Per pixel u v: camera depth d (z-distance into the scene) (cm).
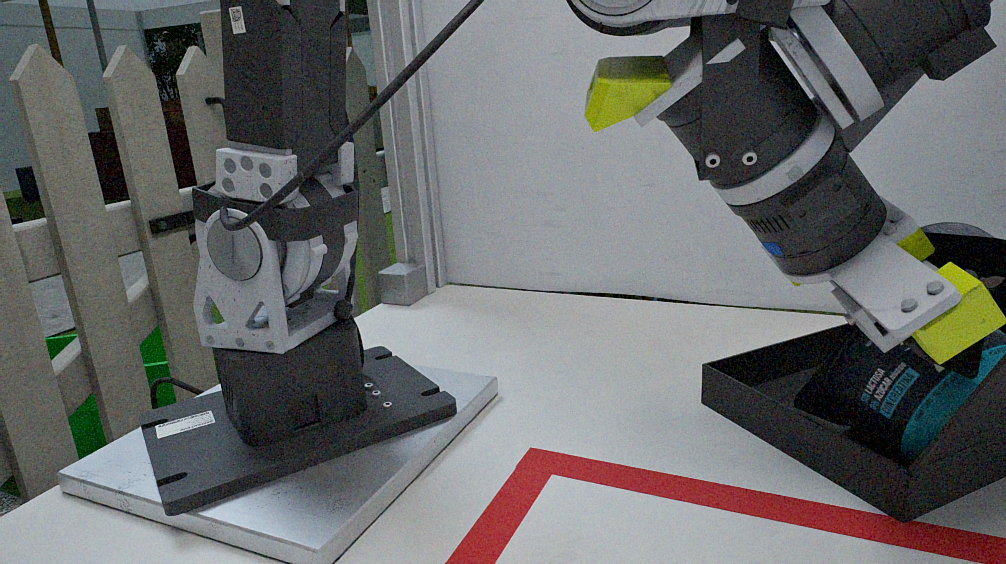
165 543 35.8
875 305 27.4
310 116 37.2
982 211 54.5
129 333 93.0
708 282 65.2
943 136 53.7
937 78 27.1
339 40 38.4
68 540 36.6
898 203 56.4
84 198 86.1
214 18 108.7
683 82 27.3
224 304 39.1
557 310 66.7
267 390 39.5
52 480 84.6
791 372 49.5
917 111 53.9
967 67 51.8
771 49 28.0
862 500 35.5
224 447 40.5
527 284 73.7
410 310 69.6
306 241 37.5
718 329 59.3
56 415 84.6
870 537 32.7
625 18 27.0
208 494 36.4
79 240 85.8
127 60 90.2
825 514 34.5
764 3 25.0
